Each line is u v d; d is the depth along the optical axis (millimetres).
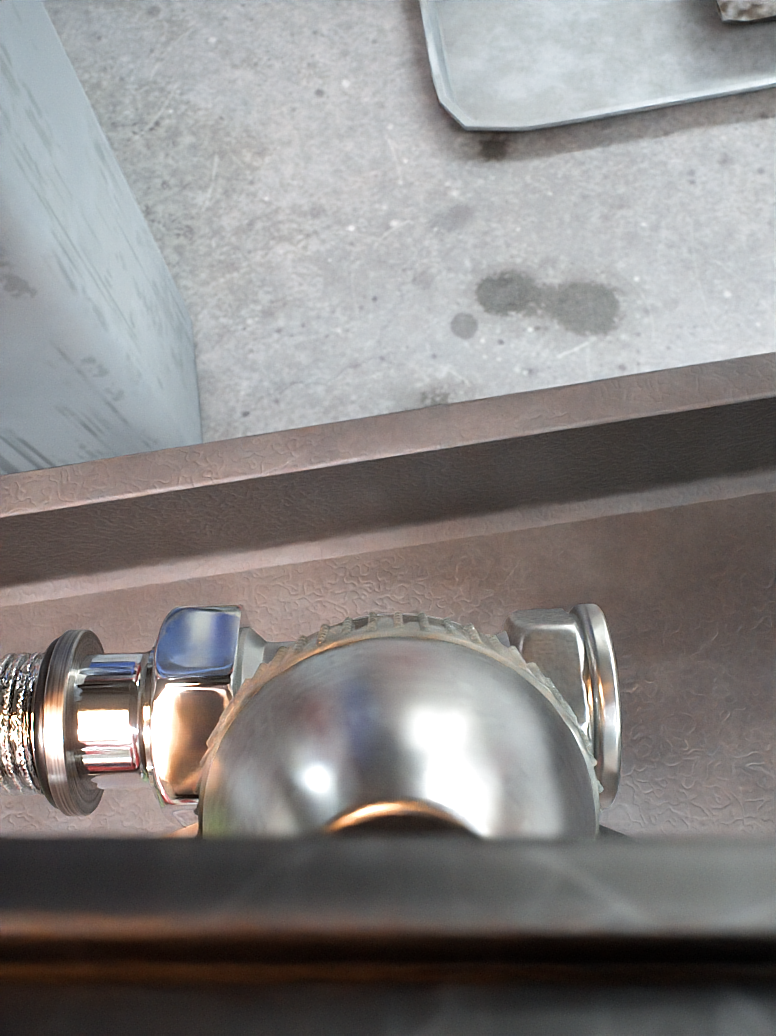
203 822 117
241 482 287
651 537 315
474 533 322
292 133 1461
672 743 295
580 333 1302
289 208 1420
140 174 1471
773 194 1332
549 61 1440
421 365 1316
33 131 866
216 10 1554
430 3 1482
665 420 280
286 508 305
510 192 1383
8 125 809
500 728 107
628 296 1310
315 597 322
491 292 1337
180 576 330
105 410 1074
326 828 99
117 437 1133
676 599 308
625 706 300
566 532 319
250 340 1359
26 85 868
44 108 906
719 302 1292
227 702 154
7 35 843
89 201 994
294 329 1356
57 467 294
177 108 1502
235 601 325
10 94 826
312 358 1339
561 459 295
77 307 924
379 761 101
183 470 288
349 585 322
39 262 855
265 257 1399
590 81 1421
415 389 1306
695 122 1382
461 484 303
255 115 1480
